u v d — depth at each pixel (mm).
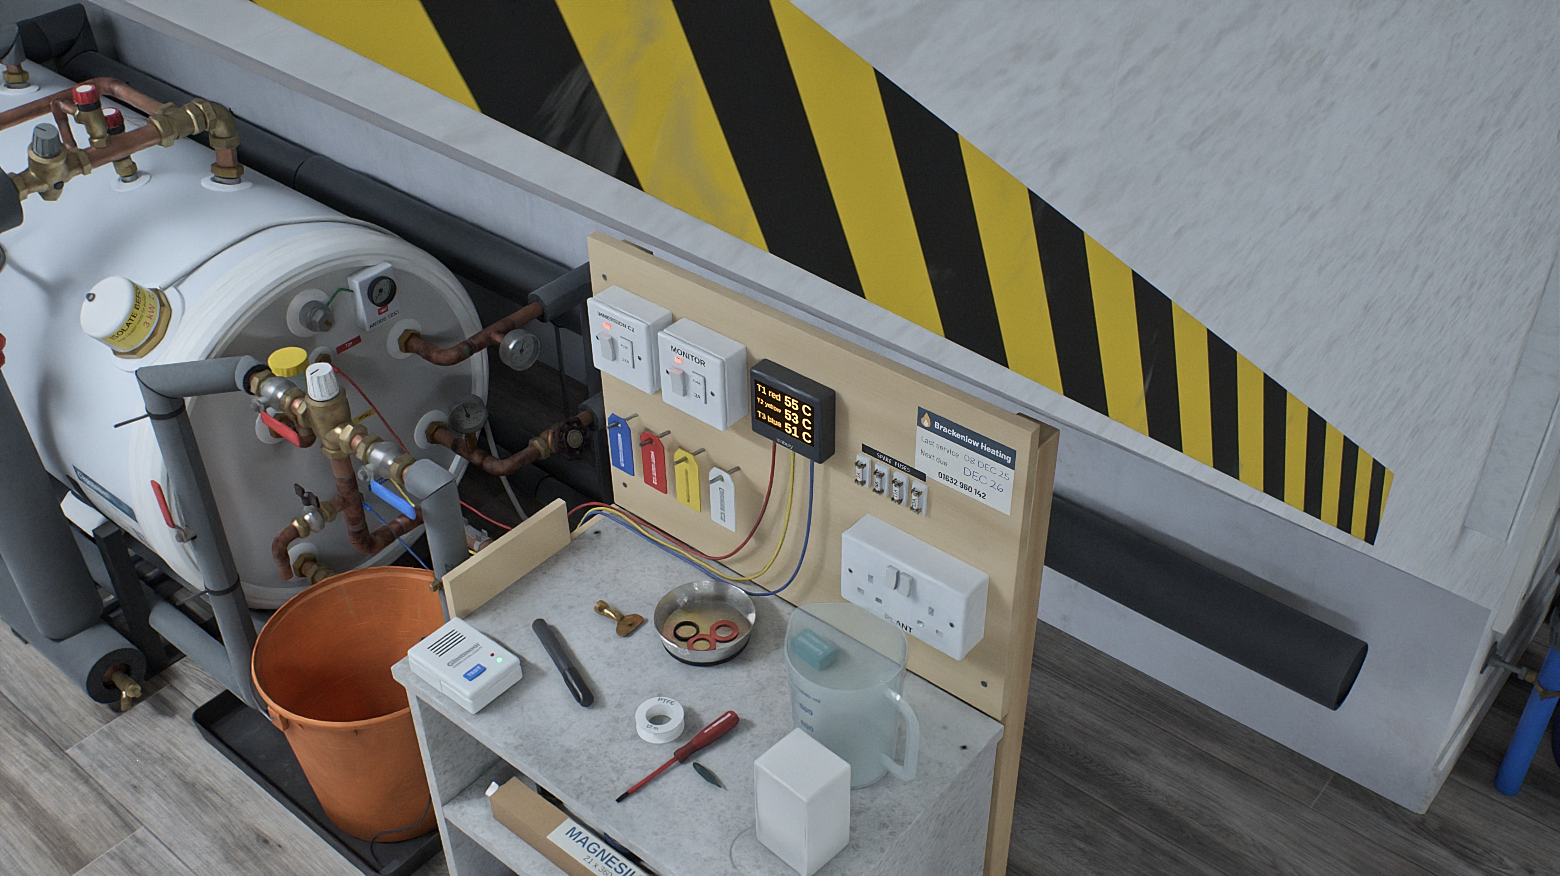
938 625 1432
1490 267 1012
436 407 2234
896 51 362
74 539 2132
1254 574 2012
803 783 1309
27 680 2259
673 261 2498
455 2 253
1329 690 1796
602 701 1536
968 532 1401
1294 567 1963
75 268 2018
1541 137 978
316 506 1718
